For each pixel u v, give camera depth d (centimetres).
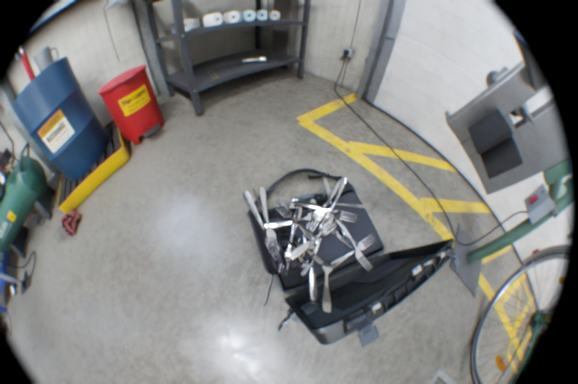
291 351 38.3
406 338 37.0
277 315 43.8
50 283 34.3
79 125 45.1
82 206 58.0
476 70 32.2
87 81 56.1
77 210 56.6
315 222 51.1
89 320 33.3
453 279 45.4
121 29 48.3
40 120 23.1
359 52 88.7
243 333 40.7
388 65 76.3
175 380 30.1
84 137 50.6
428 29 38.8
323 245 48.7
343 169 71.2
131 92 55.8
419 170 75.0
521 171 7.0
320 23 88.2
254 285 48.0
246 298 46.0
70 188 54.6
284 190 64.8
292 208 55.0
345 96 110.2
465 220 59.9
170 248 52.2
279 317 43.5
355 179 68.8
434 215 61.1
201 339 38.7
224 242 54.3
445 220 59.8
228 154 73.6
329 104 100.6
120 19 41.4
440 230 57.2
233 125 84.7
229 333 40.4
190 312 42.5
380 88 92.5
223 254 52.4
